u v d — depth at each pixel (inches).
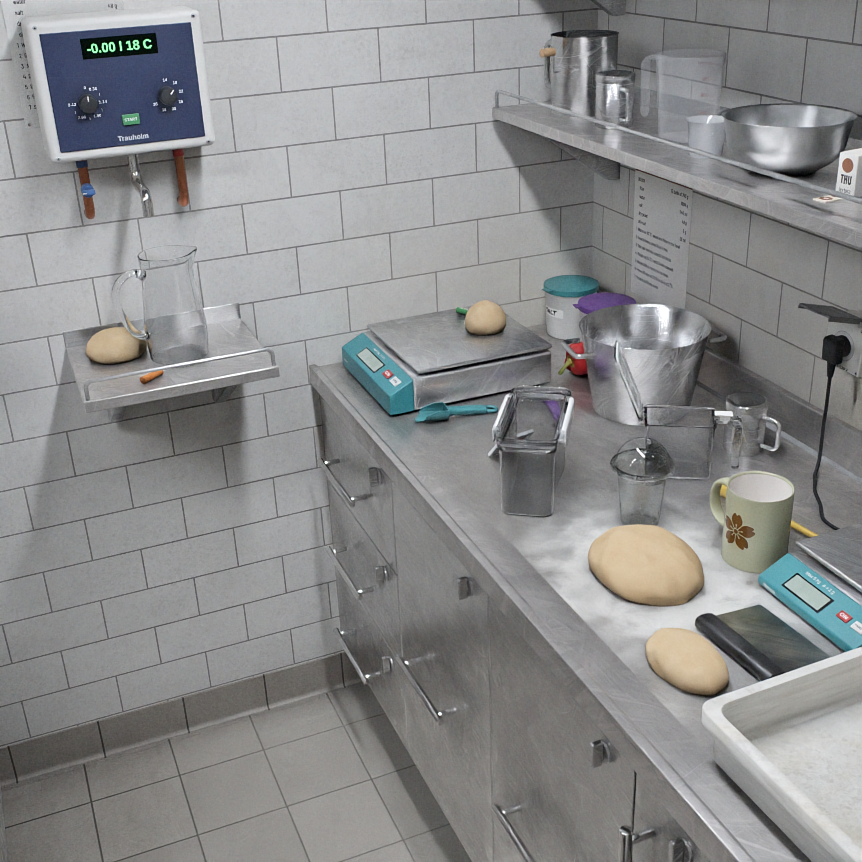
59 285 86.24
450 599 76.03
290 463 100.19
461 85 92.45
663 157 73.52
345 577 95.81
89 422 91.47
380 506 87.39
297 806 97.59
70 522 94.26
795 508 72.20
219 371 82.63
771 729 52.90
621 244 98.62
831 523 70.35
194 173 86.86
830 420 76.67
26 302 85.79
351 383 93.62
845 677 53.82
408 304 98.50
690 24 83.21
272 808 97.50
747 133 65.86
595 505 73.58
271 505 101.13
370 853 92.48
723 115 68.43
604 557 64.69
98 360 84.43
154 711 104.78
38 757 101.88
